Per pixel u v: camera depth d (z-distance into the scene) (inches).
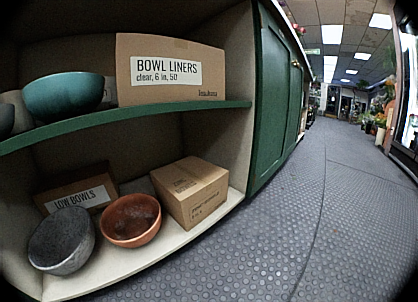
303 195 23.59
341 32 56.24
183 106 8.85
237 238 16.65
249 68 13.58
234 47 13.91
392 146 28.86
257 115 15.30
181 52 8.01
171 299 8.42
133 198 15.51
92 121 5.16
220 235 17.39
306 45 110.47
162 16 12.77
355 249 8.74
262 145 17.25
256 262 12.64
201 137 24.56
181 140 30.36
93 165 16.31
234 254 14.20
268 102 15.53
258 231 17.40
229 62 15.31
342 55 95.46
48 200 8.89
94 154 17.84
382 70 67.98
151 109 7.35
